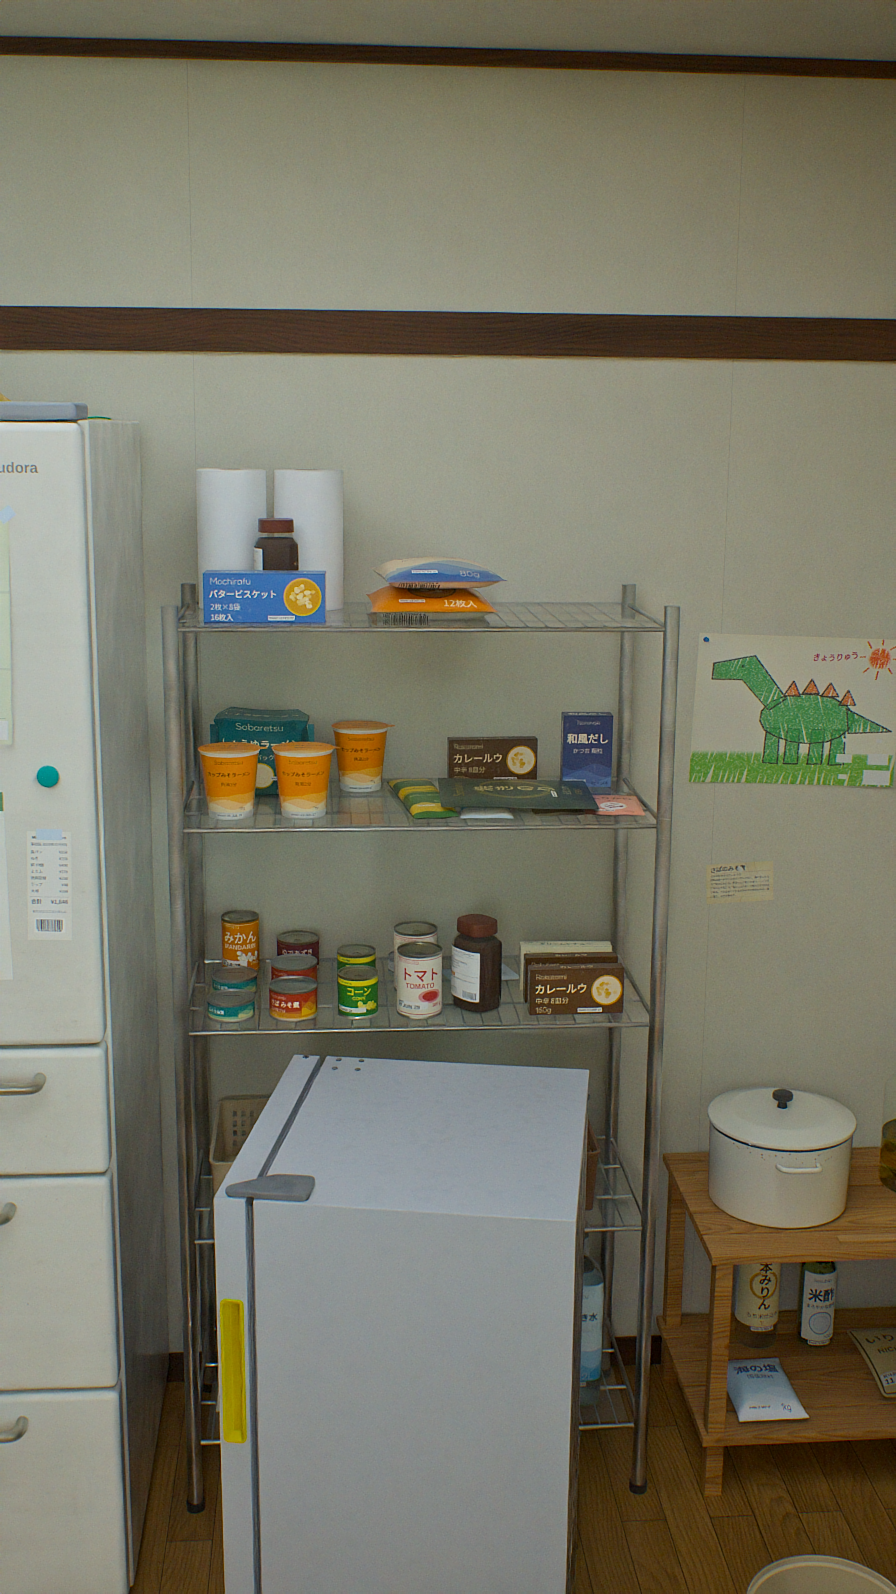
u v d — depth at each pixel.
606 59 2.648
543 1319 1.999
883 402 2.824
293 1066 2.434
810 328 2.775
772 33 2.511
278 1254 2.022
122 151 2.638
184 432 2.740
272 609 2.474
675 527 2.842
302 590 2.470
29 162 2.630
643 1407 2.759
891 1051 3.088
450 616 2.526
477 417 2.774
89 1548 2.386
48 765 2.132
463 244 2.712
